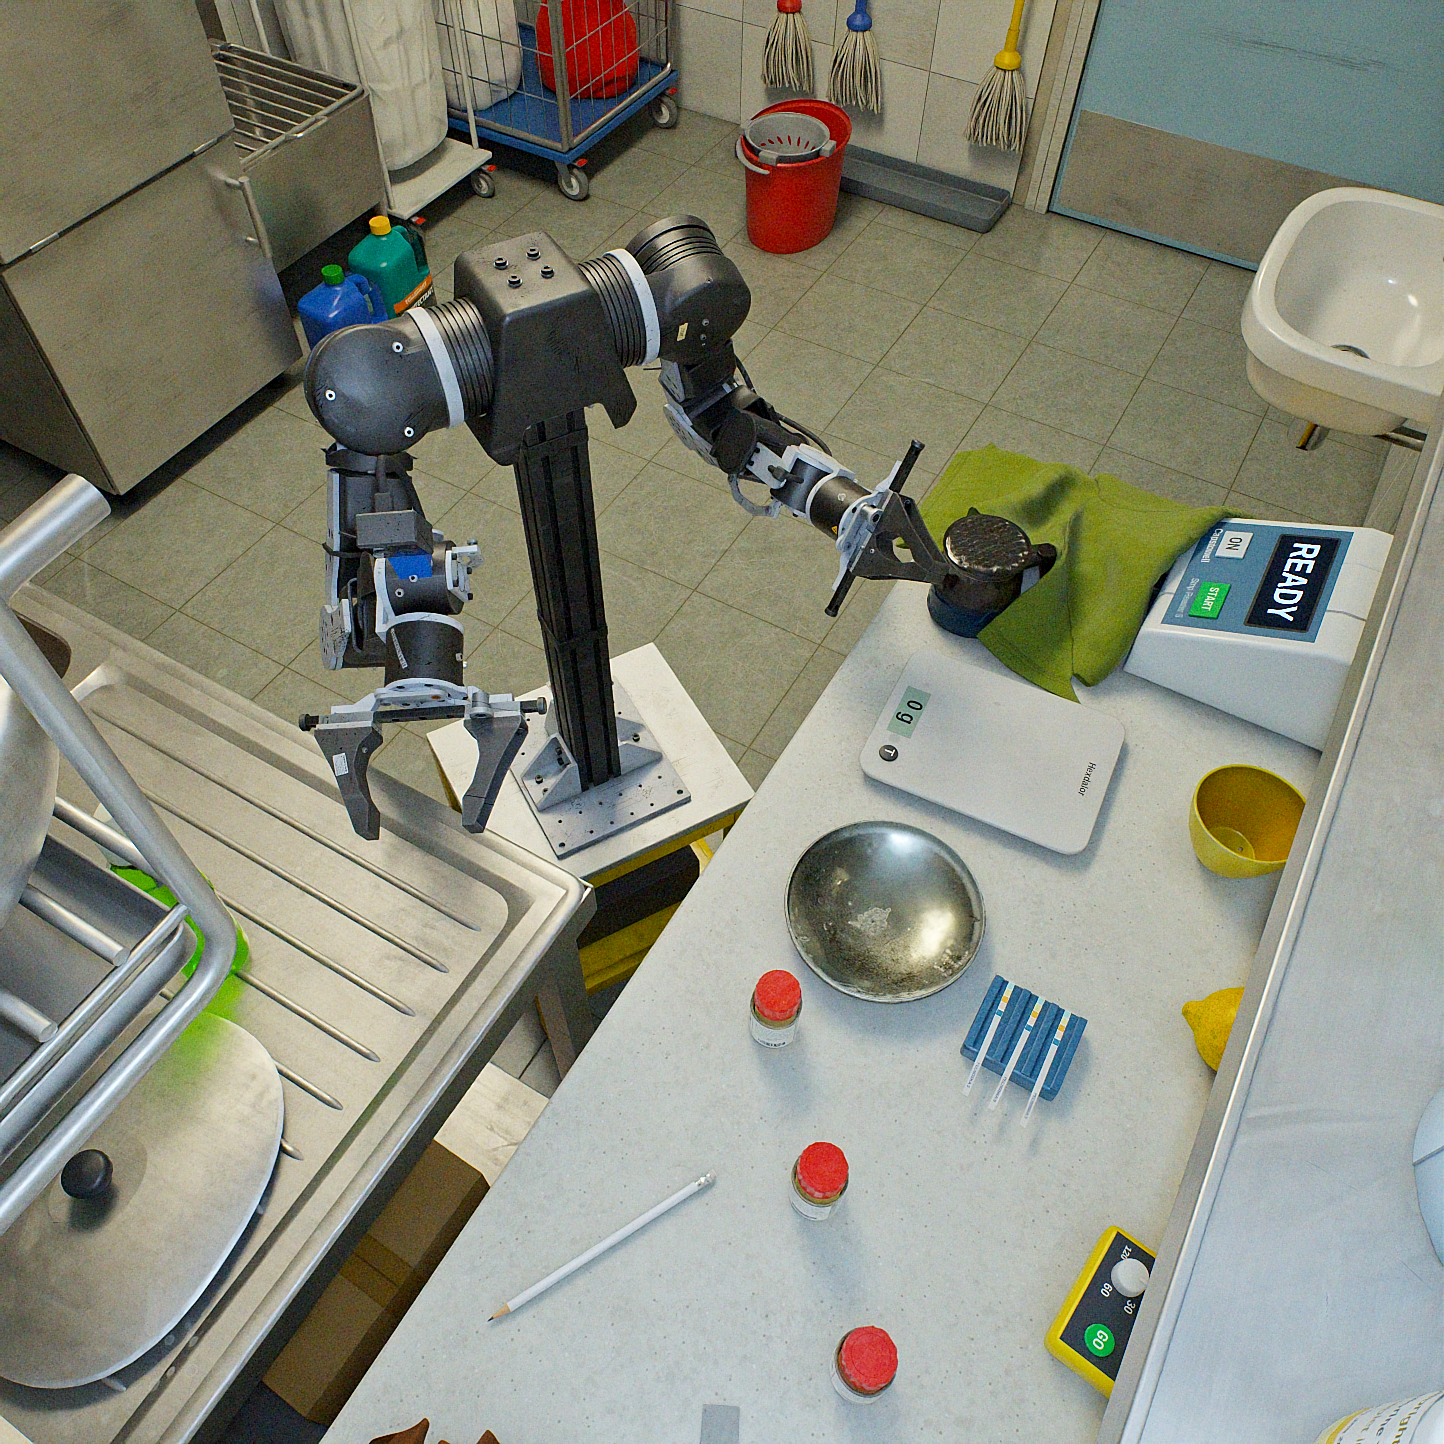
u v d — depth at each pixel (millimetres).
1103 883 1026
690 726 1652
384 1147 884
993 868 1034
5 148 1957
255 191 2615
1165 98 2979
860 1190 870
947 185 3405
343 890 1024
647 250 1046
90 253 2197
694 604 2428
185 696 1142
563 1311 819
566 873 1027
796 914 985
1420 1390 365
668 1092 912
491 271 982
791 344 2961
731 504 2608
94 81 2042
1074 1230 854
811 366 2908
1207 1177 401
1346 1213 396
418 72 2979
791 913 982
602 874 1532
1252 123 2917
